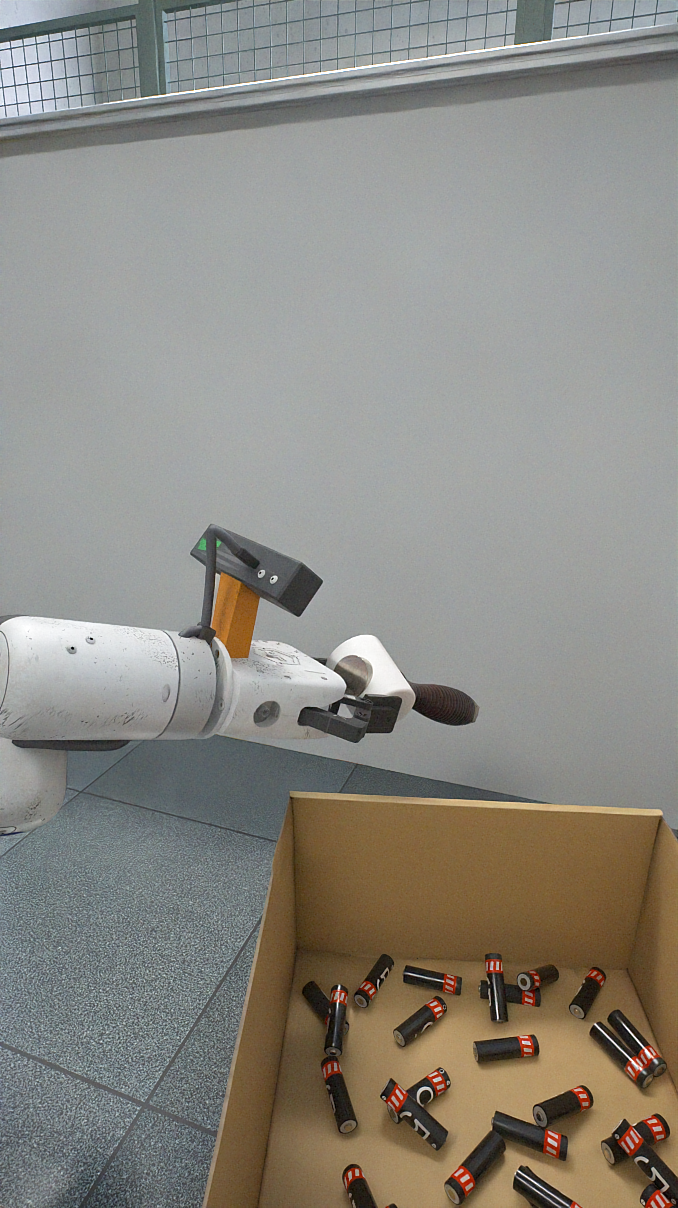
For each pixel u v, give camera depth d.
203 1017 0.575
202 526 0.918
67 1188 0.455
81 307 0.886
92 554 0.996
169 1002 0.588
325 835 0.593
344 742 0.939
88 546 0.995
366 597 0.865
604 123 0.641
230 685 0.480
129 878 0.729
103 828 0.807
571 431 0.727
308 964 0.622
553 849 0.580
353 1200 0.429
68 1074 0.528
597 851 0.578
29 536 1.028
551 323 0.704
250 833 0.800
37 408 0.956
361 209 0.735
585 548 0.756
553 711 0.823
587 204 0.664
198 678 0.464
